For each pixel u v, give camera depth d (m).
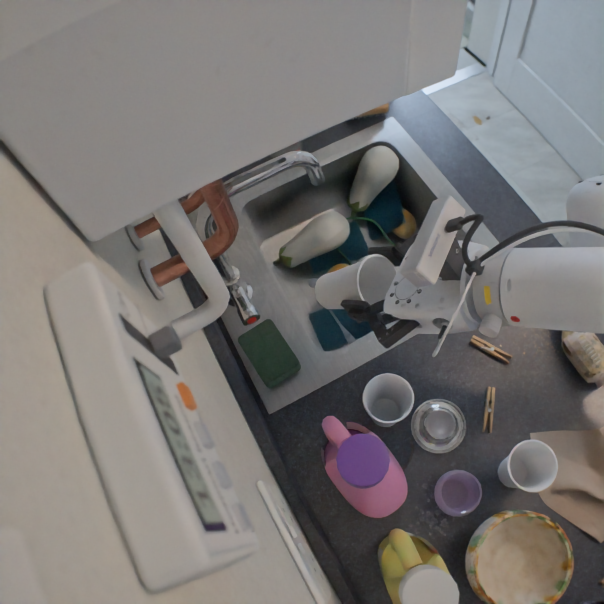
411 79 0.338
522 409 0.744
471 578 0.577
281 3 0.240
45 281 0.220
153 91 0.249
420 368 0.788
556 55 1.772
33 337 0.179
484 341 0.785
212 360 0.697
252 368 0.810
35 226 0.239
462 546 0.669
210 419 0.455
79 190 0.277
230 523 0.210
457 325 0.484
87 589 0.125
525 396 0.752
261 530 0.403
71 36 0.200
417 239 0.461
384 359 0.799
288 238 1.077
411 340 0.808
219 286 0.466
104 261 0.357
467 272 0.454
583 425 0.723
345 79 0.309
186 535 0.160
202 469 0.216
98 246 0.360
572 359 0.740
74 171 0.264
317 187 1.020
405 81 0.338
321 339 0.957
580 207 0.426
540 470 0.657
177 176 0.310
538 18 1.752
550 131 2.024
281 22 0.251
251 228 1.007
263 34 0.252
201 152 0.303
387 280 0.623
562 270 0.394
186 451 0.202
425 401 0.765
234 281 0.794
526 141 2.089
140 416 0.180
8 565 0.093
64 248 0.273
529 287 0.414
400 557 0.496
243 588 0.265
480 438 0.733
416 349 0.801
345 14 0.265
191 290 0.802
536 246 0.859
